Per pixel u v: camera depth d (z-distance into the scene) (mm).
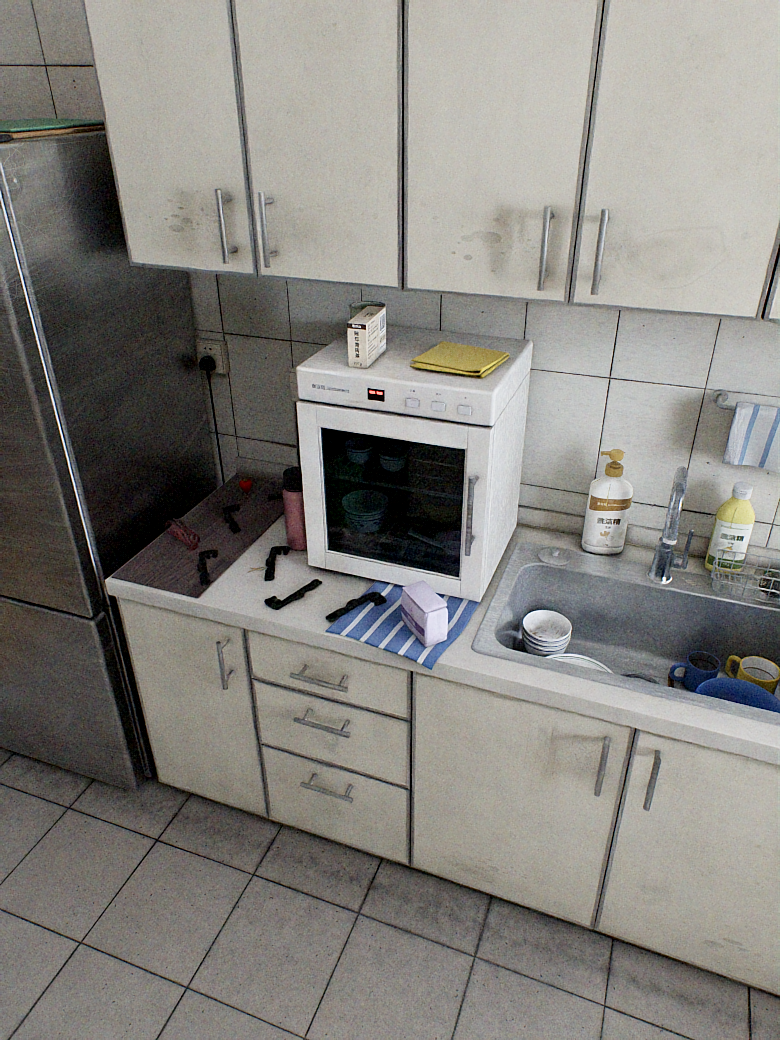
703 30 1117
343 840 1961
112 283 1722
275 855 2053
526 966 1800
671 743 1432
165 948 1842
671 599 1737
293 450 2145
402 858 1907
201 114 1443
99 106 1857
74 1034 1685
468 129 1289
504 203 1325
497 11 1195
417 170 1350
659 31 1135
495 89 1247
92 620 1877
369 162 1373
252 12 1325
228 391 2127
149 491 1981
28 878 2004
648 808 1473
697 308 1295
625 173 1237
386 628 1609
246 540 1911
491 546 1662
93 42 1452
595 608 1818
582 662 1761
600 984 1766
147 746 2186
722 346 1611
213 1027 1693
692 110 1166
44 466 1656
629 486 1772
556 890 1753
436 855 1852
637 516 1866
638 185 1239
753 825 1456
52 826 2141
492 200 1329
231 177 1481
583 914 1759
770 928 1568
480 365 1507
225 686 1764
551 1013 1713
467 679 1512
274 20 1318
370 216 1420
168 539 1917
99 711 2042
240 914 1913
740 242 1226
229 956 1824
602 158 1239
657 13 1126
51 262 1551
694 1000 1737
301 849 2068
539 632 1848
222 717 1895
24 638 2002
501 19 1198
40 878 2004
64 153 1535
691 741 1388
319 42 1309
